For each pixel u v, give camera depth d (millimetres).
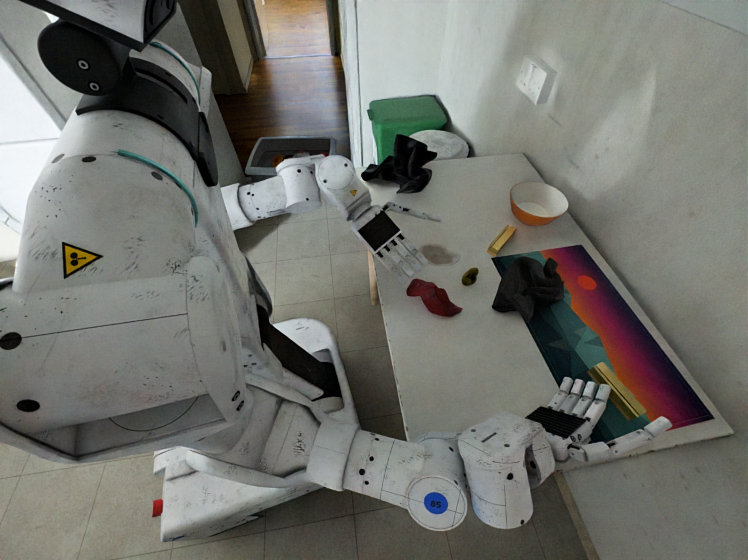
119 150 225
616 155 748
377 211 682
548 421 486
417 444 457
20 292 188
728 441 585
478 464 380
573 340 659
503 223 873
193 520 770
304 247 1827
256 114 2776
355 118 1946
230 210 652
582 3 784
